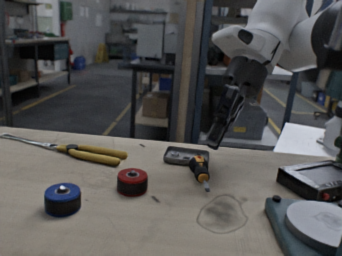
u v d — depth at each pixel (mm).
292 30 600
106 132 3428
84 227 393
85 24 8570
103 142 683
